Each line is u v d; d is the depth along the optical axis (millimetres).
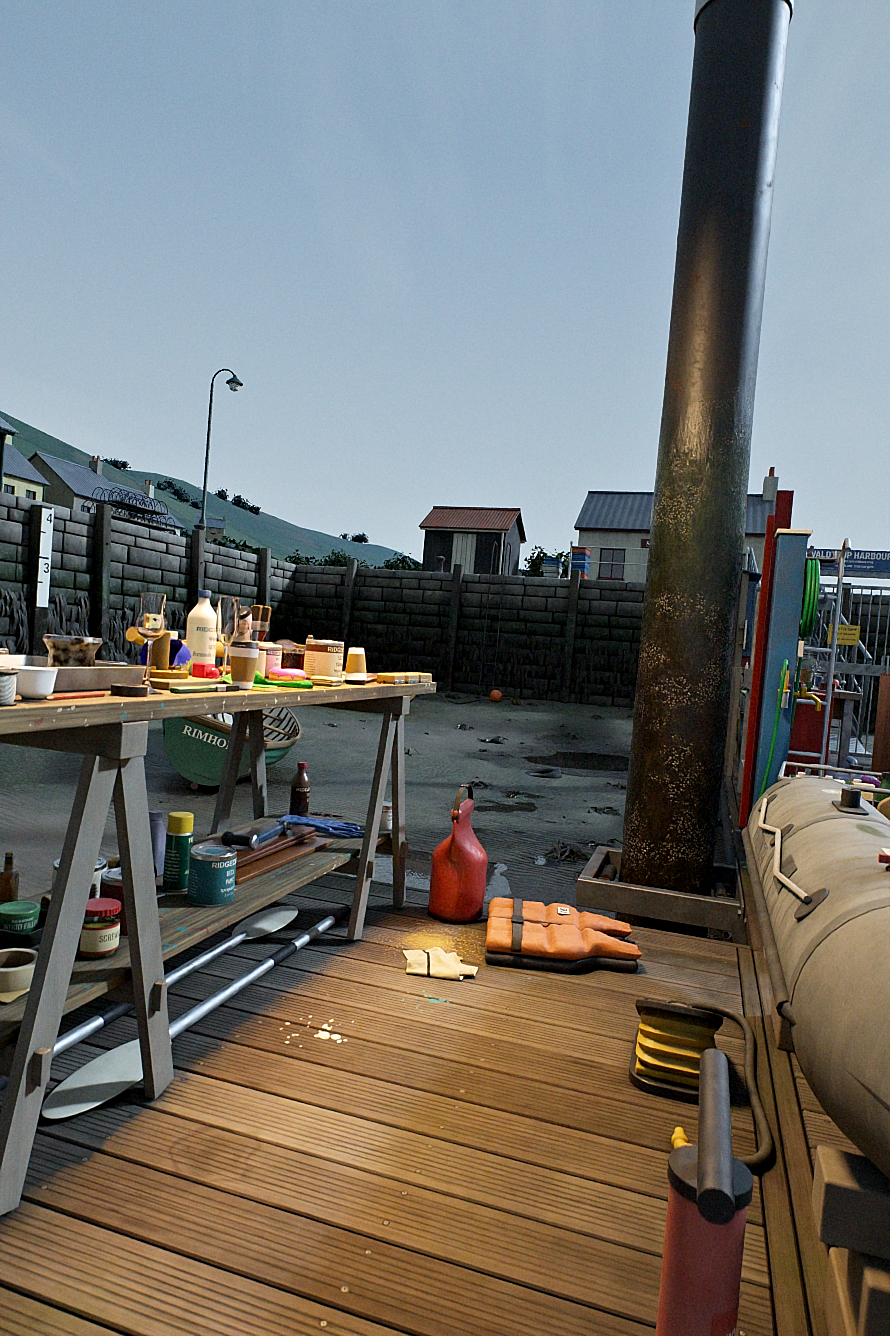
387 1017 2086
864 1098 971
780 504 4207
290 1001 2133
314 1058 1855
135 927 1540
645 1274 1281
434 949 2522
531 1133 1632
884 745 5597
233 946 2446
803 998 1143
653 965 2592
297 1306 1167
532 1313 1188
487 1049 1961
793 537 3756
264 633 2555
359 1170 1477
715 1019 1820
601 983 2413
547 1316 1185
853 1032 1010
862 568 9290
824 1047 1069
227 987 2114
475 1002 2216
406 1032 2014
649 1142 1634
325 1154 1515
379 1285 1217
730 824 5382
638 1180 1511
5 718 1172
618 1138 1641
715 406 3637
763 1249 1358
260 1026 1985
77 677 1495
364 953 2501
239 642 1877
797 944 1275
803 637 4004
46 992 1331
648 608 3819
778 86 3647
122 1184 1391
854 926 1142
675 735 3693
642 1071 1844
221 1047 1870
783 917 1454
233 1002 2101
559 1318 1183
